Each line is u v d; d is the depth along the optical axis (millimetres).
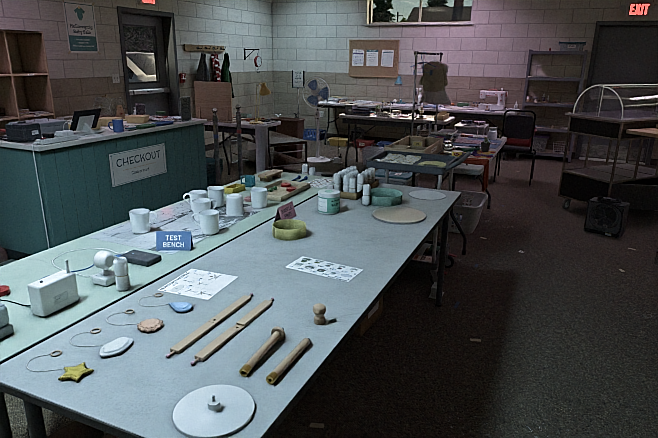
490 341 2870
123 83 6629
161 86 7473
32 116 5126
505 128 6334
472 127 6522
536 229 4773
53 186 3557
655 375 2583
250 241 2216
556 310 3237
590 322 3095
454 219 4078
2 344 1408
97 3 6106
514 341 2874
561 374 2579
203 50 7947
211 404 1137
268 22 9571
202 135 4971
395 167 3399
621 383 2515
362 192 2950
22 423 2181
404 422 2223
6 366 1310
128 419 1128
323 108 9738
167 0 7142
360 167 7326
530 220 5037
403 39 8795
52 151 3514
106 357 1356
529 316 3156
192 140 4845
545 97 8150
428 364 2646
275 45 9785
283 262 1996
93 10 6066
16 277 1827
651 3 7234
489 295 3427
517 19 8010
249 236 2276
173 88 7560
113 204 4070
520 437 2145
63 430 1948
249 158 6994
